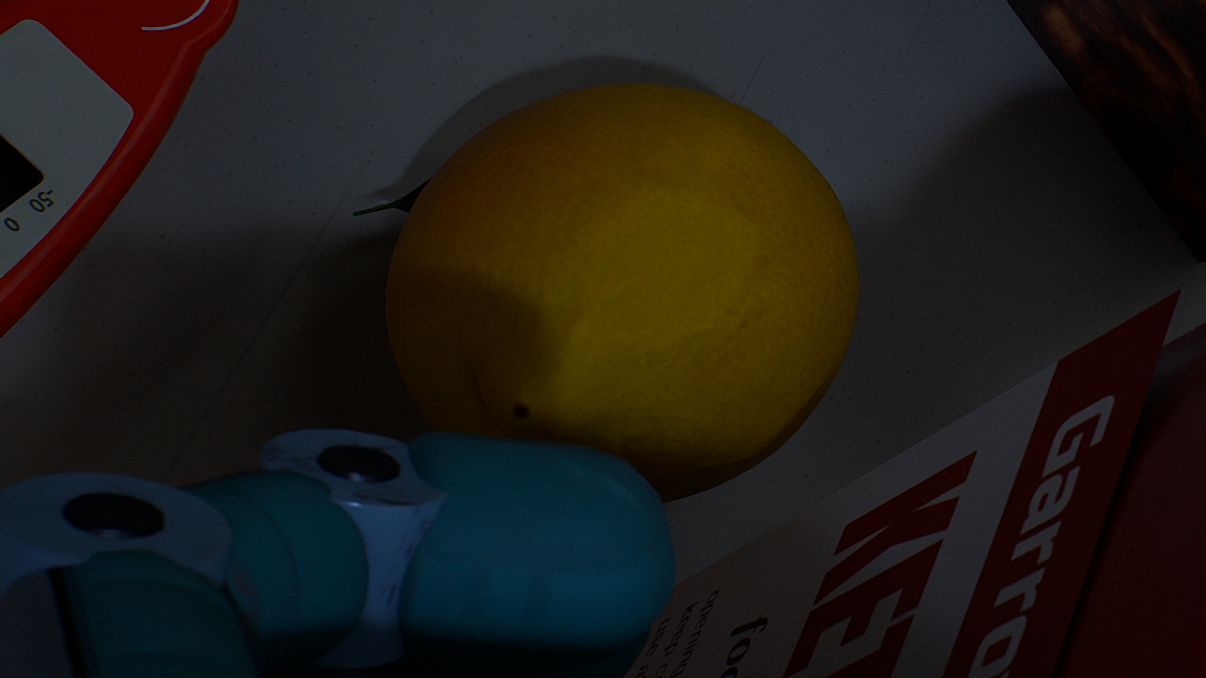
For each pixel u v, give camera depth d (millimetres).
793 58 498
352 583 232
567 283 372
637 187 380
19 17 383
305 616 229
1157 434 291
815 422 462
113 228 406
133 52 390
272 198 423
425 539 238
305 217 425
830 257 396
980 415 326
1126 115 529
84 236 375
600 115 391
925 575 309
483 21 462
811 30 503
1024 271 505
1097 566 281
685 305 376
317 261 423
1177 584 266
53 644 202
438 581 238
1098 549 283
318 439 244
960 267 497
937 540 312
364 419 414
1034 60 533
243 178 422
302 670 252
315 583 229
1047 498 298
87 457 387
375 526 235
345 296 423
